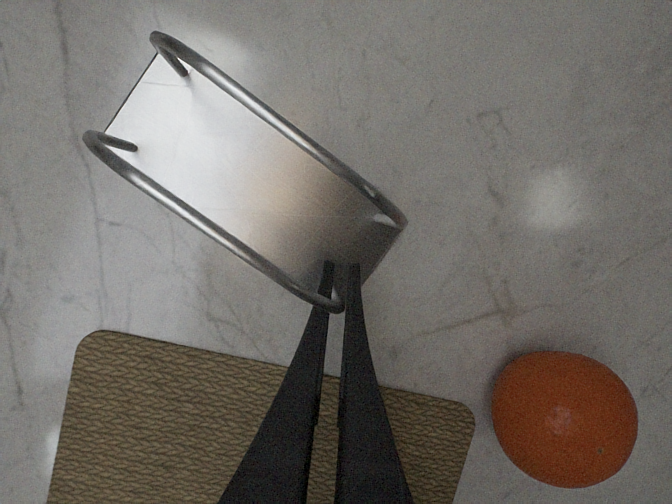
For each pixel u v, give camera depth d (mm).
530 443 205
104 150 151
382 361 249
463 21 227
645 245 254
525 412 207
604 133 242
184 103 217
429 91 230
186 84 215
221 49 218
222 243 156
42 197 221
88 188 222
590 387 201
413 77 229
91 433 237
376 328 246
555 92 237
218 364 238
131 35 214
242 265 235
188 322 236
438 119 233
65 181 221
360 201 231
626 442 199
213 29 217
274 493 120
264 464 127
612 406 198
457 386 256
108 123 219
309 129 228
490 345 254
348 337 167
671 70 241
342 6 221
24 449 238
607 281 255
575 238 249
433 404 253
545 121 238
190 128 218
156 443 241
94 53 214
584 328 258
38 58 212
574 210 247
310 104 226
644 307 259
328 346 245
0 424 235
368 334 246
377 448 132
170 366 236
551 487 271
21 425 236
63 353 233
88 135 159
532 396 207
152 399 238
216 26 217
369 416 140
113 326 233
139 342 233
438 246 243
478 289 248
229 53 219
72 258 226
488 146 237
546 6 230
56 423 237
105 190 223
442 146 235
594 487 274
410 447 256
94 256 227
